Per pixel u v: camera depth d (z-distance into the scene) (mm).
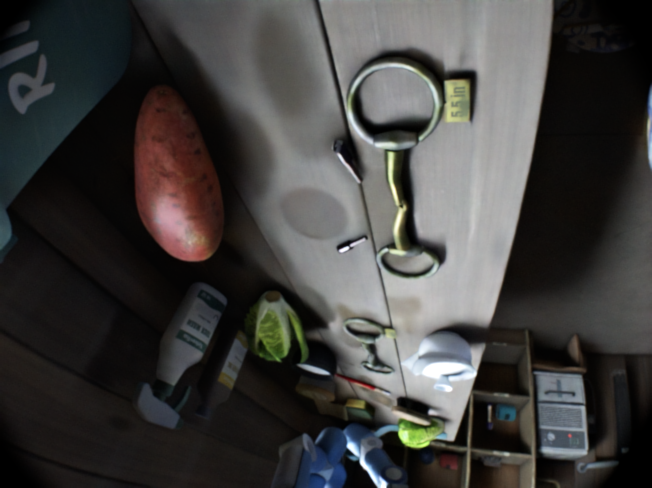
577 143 1080
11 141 169
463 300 435
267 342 545
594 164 1116
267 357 580
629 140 1002
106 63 237
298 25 224
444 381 473
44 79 179
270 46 241
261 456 1028
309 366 720
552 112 1028
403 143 260
